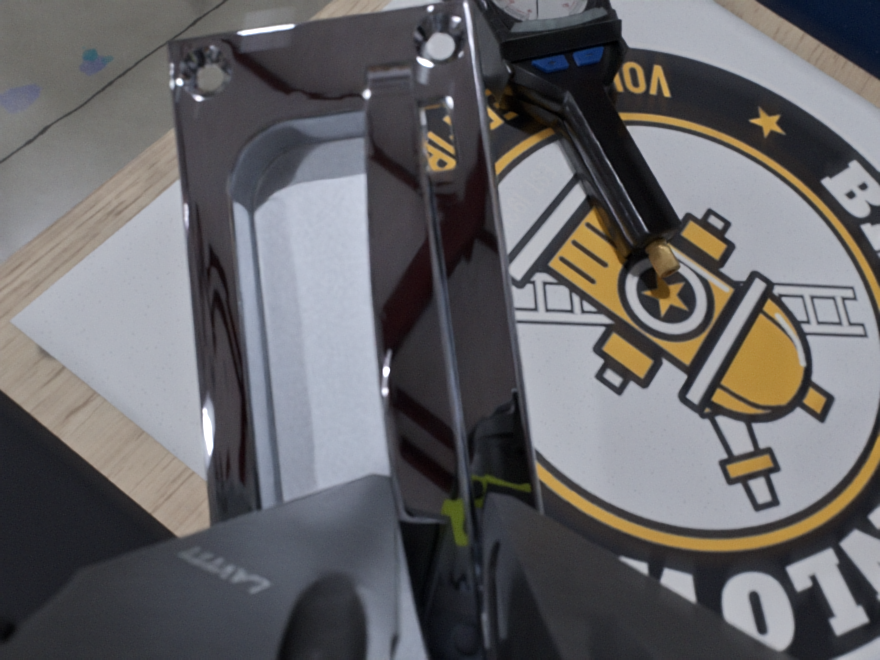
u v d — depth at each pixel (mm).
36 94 1311
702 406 279
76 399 242
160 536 230
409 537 95
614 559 97
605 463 264
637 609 82
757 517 265
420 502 95
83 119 1307
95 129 1303
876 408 294
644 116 336
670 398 278
